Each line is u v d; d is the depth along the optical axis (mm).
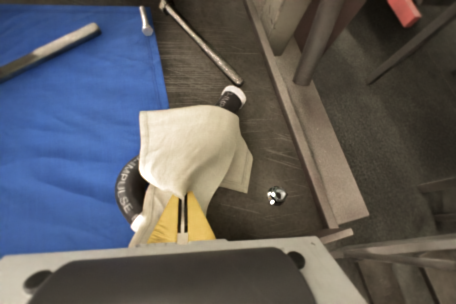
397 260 916
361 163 1543
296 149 244
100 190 189
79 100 212
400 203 1498
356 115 1687
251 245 73
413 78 1982
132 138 210
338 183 279
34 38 224
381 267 1114
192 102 238
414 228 1454
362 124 1668
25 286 51
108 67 230
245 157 226
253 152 233
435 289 929
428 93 1954
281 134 248
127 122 214
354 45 1966
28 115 198
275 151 239
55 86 212
